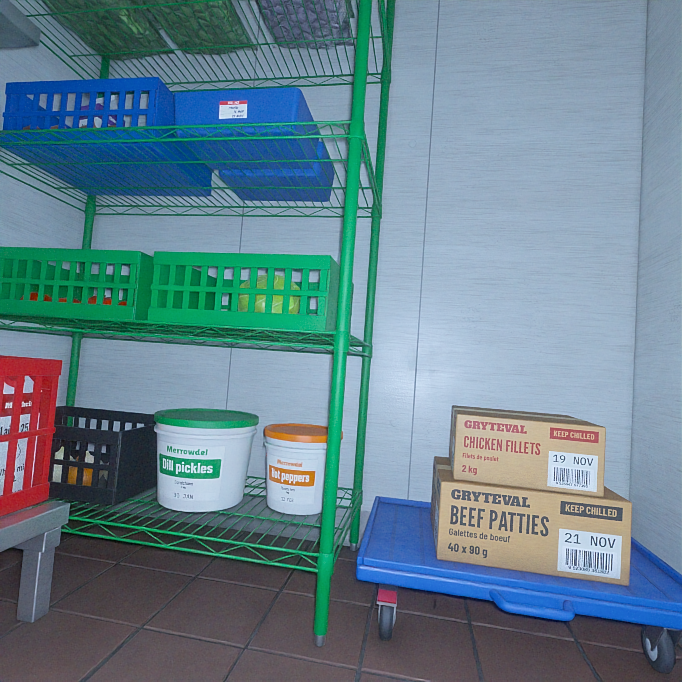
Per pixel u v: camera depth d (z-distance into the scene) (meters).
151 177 1.169
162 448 0.962
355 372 1.253
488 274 1.207
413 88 1.277
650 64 1.144
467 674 0.734
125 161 1.081
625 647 0.842
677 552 0.900
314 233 1.301
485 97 1.239
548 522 0.816
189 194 1.273
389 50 1.264
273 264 0.913
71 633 0.766
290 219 1.317
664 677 0.763
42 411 0.847
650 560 0.912
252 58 1.373
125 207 1.418
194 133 0.884
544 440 0.836
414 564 0.785
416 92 1.274
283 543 1.210
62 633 0.764
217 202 1.362
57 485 0.970
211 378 1.329
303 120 0.925
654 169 1.090
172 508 0.951
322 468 0.989
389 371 1.237
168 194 1.276
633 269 1.144
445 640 0.824
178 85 1.413
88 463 0.962
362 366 1.222
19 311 1.013
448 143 1.249
